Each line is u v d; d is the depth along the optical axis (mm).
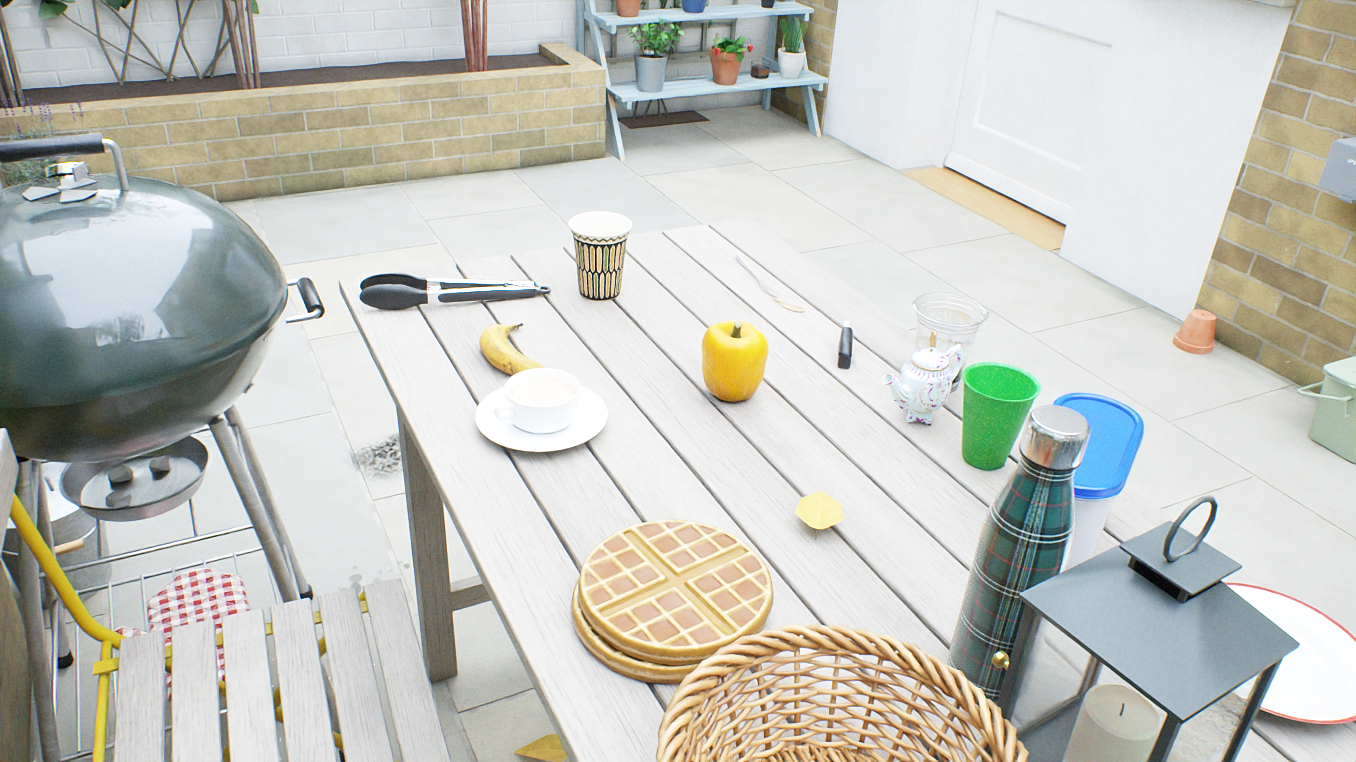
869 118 4412
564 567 1007
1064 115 3772
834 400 1296
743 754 804
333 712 1634
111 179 1354
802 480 1147
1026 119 3939
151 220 1283
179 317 1241
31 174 3195
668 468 1156
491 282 1496
